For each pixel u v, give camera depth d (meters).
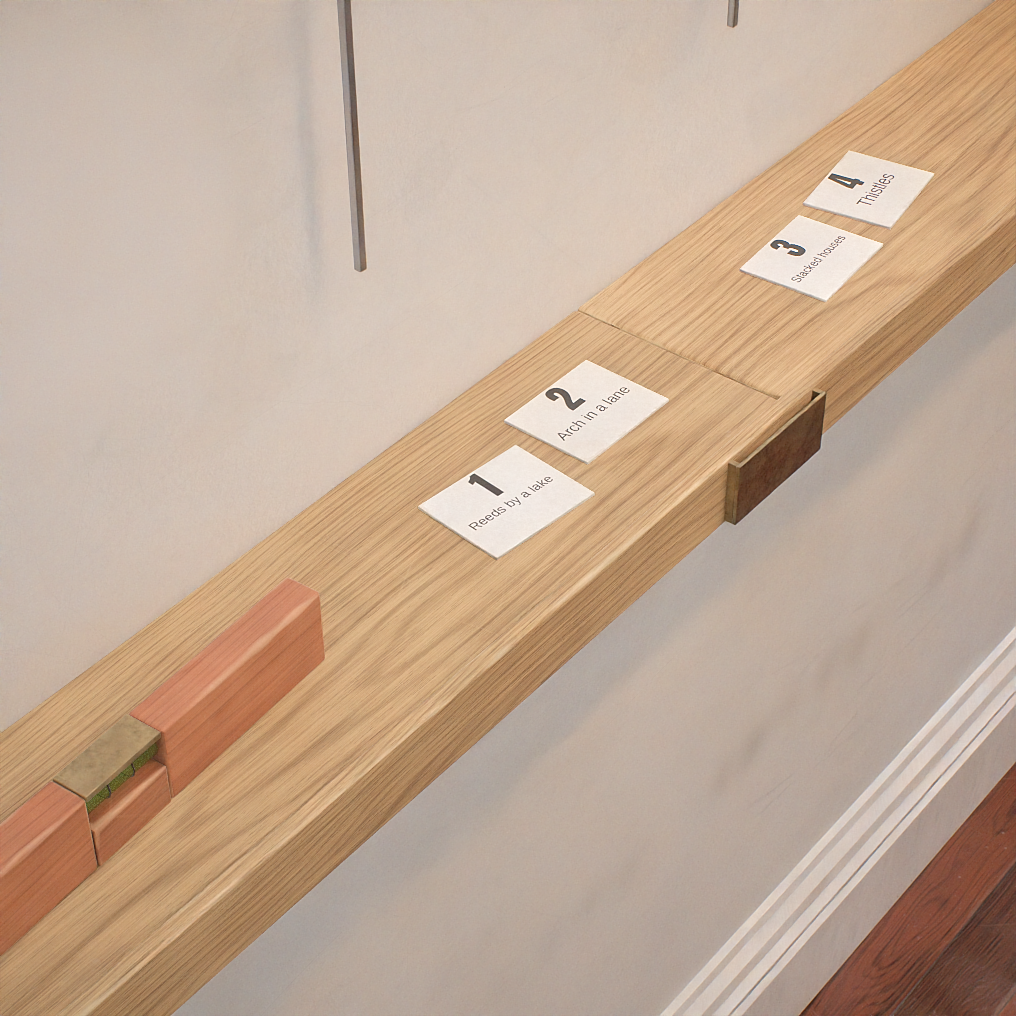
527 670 0.900
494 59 0.946
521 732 1.233
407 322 0.975
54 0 0.731
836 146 1.203
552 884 1.353
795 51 1.162
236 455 0.914
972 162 1.188
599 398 1.024
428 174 0.942
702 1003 1.628
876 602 1.613
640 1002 1.561
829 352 1.054
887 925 1.876
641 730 1.366
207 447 0.896
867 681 1.669
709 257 1.119
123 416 0.846
